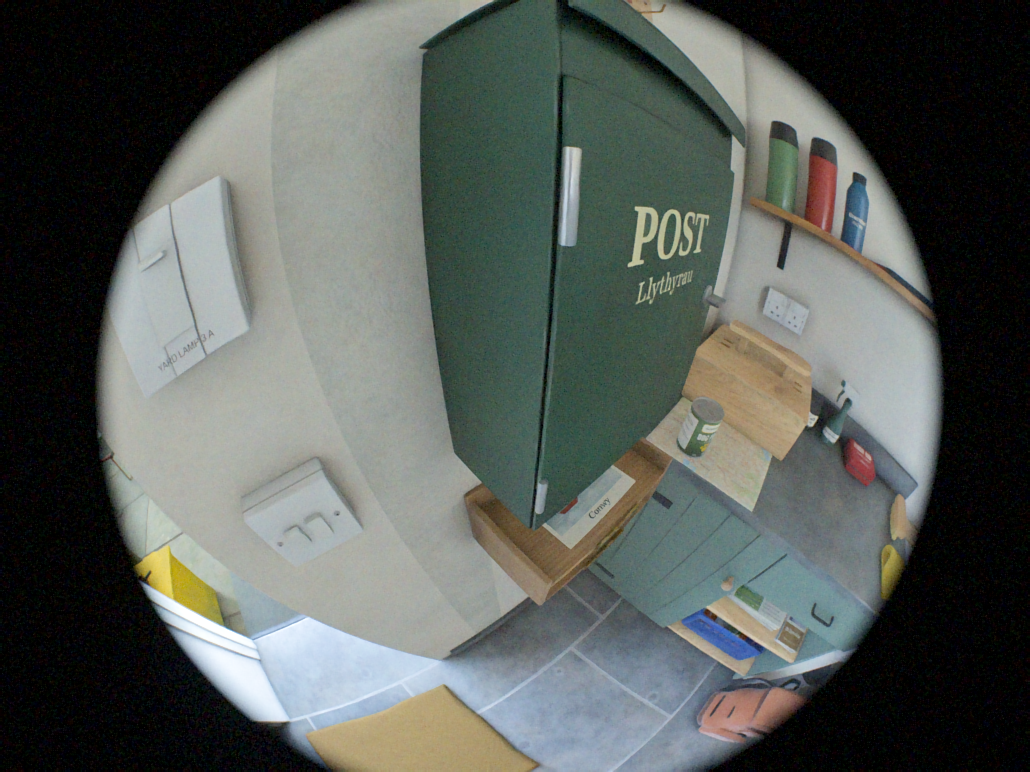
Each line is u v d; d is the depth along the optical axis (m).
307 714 0.486
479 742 0.571
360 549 0.298
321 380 0.191
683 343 0.291
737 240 0.717
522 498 0.242
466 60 0.088
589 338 0.162
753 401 0.605
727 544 0.564
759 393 0.585
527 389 0.174
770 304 0.696
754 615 0.611
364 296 0.186
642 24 0.052
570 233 0.109
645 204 0.137
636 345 0.208
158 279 0.057
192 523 0.132
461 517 0.406
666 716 0.605
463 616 0.681
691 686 0.700
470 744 0.560
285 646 0.739
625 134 0.101
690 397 0.751
